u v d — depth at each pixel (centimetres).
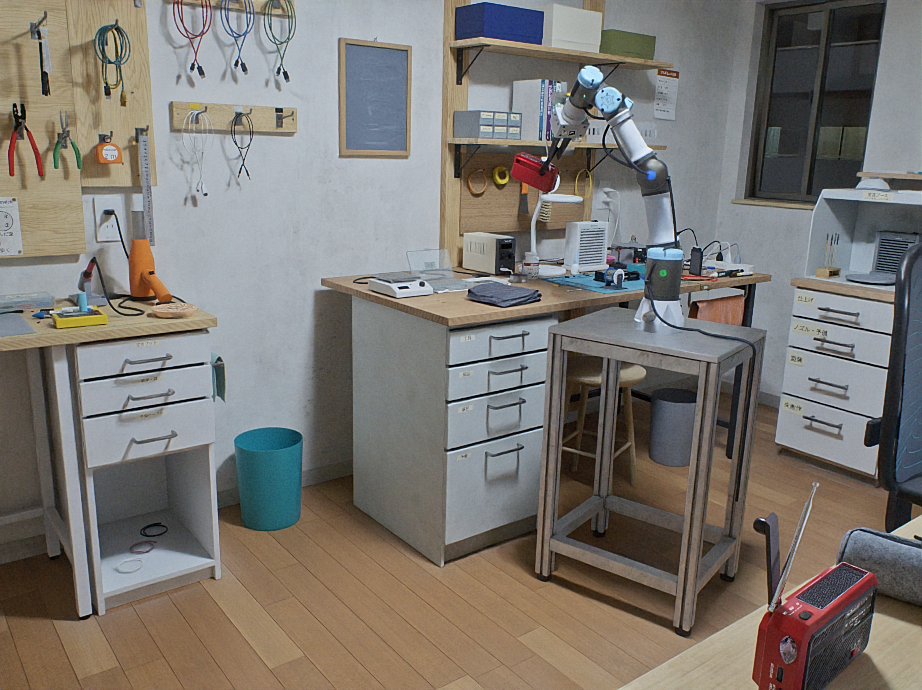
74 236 213.0
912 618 77.0
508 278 269.8
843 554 81.6
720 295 395.3
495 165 293.0
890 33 316.9
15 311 195.4
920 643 73.0
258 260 249.6
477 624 200.2
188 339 196.4
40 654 183.6
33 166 203.6
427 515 228.7
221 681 176.3
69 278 217.1
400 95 267.2
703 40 357.6
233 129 234.1
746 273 289.4
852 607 66.2
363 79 257.5
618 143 197.2
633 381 258.9
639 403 379.3
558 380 205.8
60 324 181.4
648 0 331.0
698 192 378.2
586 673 182.6
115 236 221.4
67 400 183.7
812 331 296.4
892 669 69.2
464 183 286.1
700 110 366.5
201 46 225.6
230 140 236.3
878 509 272.2
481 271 280.1
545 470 213.5
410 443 231.1
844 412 290.6
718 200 389.2
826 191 298.6
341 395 279.0
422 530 231.9
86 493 191.9
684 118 360.7
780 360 373.7
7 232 203.0
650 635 197.7
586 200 327.6
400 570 224.5
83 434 186.8
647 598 214.0
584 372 264.8
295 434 254.8
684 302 389.5
